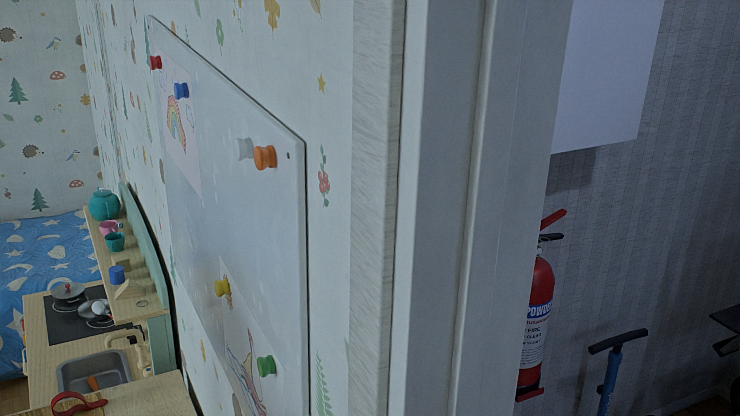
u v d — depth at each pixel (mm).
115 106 2188
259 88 766
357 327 590
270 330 859
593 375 2246
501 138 477
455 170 485
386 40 454
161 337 1728
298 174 669
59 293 2192
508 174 510
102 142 2916
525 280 566
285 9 649
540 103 497
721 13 1842
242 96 799
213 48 922
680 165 2020
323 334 712
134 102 1752
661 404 2529
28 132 3067
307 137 654
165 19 1190
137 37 1517
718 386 2666
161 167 1527
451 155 478
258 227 826
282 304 789
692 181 2078
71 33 2989
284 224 729
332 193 621
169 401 1621
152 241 1915
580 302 2059
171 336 1740
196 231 1206
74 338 2062
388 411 588
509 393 617
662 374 2447
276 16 675
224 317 1110
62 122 3116
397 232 513
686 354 2469
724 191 2176
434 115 457
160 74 1261
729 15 1860
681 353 2450
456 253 517
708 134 2023
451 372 565
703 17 1816
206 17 927
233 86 837
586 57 1499
